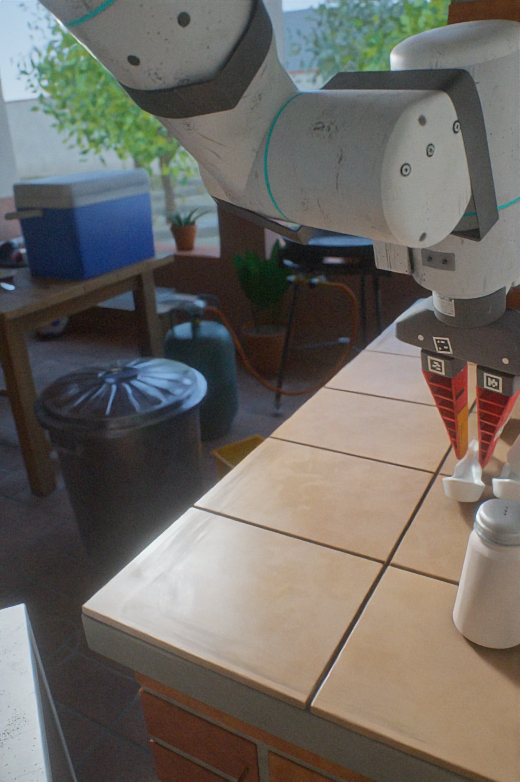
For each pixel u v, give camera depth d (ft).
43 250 7.577
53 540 6.844
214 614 1.677
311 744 1.442
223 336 8.355
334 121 1.328
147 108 1.357
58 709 4.828
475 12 3.509
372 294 10.307
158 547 1.954
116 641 1.693
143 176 8.085
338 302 10.670
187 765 1.917
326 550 1.900
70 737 4.586
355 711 1.377
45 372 11.554
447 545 1.887
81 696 4.927
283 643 1.571
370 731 1.333
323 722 1.391
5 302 6.763
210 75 1.248
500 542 1.409
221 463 7.288
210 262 11.654
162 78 1.241
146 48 1.181
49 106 24.456
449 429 2.202
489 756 1.256
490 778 1.214
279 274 10.038
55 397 5.712
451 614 1.629
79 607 5.866
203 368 8.236
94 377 5.933
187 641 1.593
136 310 8.909
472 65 1.324
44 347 12.870
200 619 1.662
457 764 1.246
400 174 1.228
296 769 1.636
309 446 2.515
